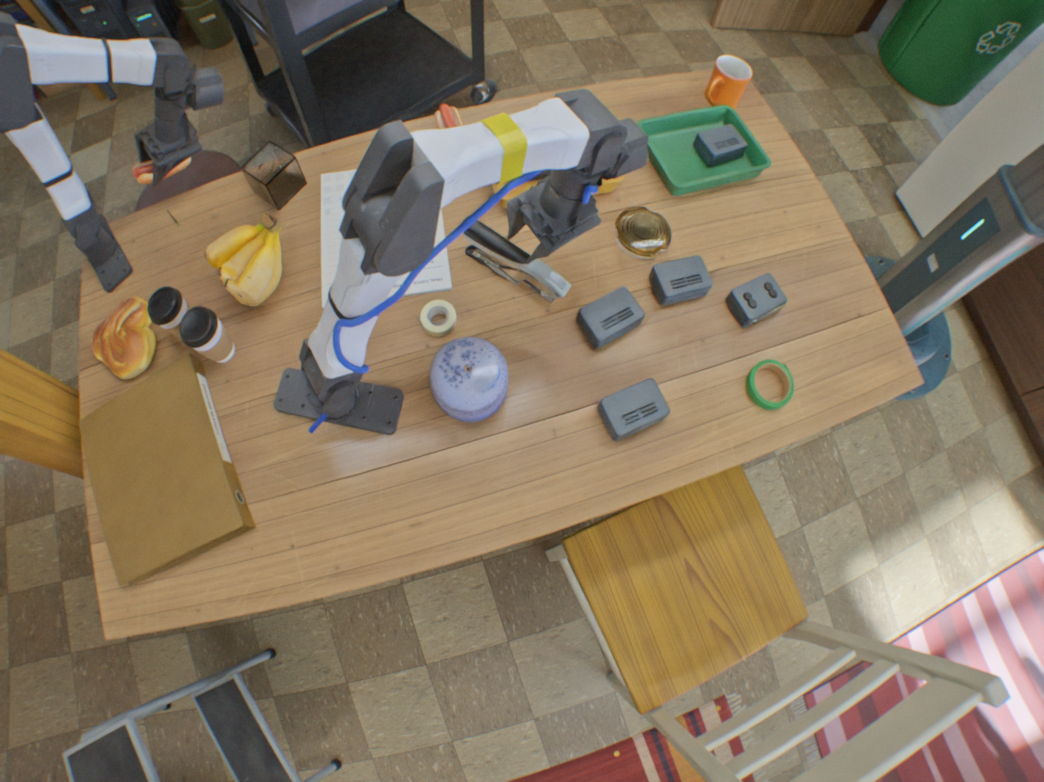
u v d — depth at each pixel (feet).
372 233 1.714
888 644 2.411
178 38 7.231
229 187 3.220
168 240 3.088
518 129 1.717
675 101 3.528
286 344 2.869
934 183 5.546
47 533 4.689
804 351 2.924
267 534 2.538
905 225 6.244
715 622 3.299
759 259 3.124
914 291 4.591
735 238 3.156
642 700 3.131
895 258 6.052
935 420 5.344
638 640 3.264
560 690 4.458
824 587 4.755
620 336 2.924
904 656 2.224
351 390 2.421
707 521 3.523
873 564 4.819
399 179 1.739
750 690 4.435
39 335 5.454
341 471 2.656
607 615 3.318
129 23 6.239
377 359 2.852
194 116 6.584
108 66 2.127
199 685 3.600
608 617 3.313
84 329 2.878
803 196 3.296
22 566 4.552
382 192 1.741
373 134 3.360
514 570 4.814
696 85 3.599
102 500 2.447
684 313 2.979
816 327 2.977
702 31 7.323
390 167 1.666
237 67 6.911
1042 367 4.781
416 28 6.240
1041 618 4.561
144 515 2.422
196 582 2.436
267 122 6.503
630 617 3.314
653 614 3.320
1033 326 4.784
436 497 2.628
